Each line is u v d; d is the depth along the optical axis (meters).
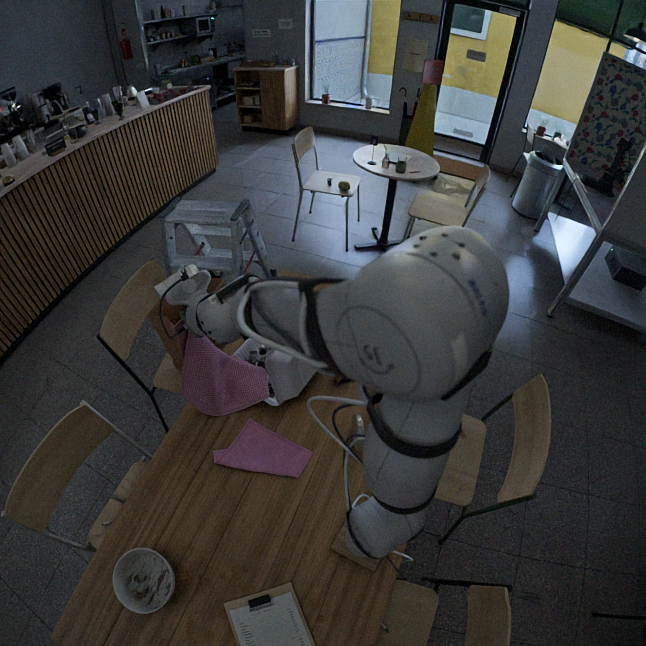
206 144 3.143
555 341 2.103
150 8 3.577
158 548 0.664
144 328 2.028
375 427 0.310
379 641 0.751
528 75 2.951
